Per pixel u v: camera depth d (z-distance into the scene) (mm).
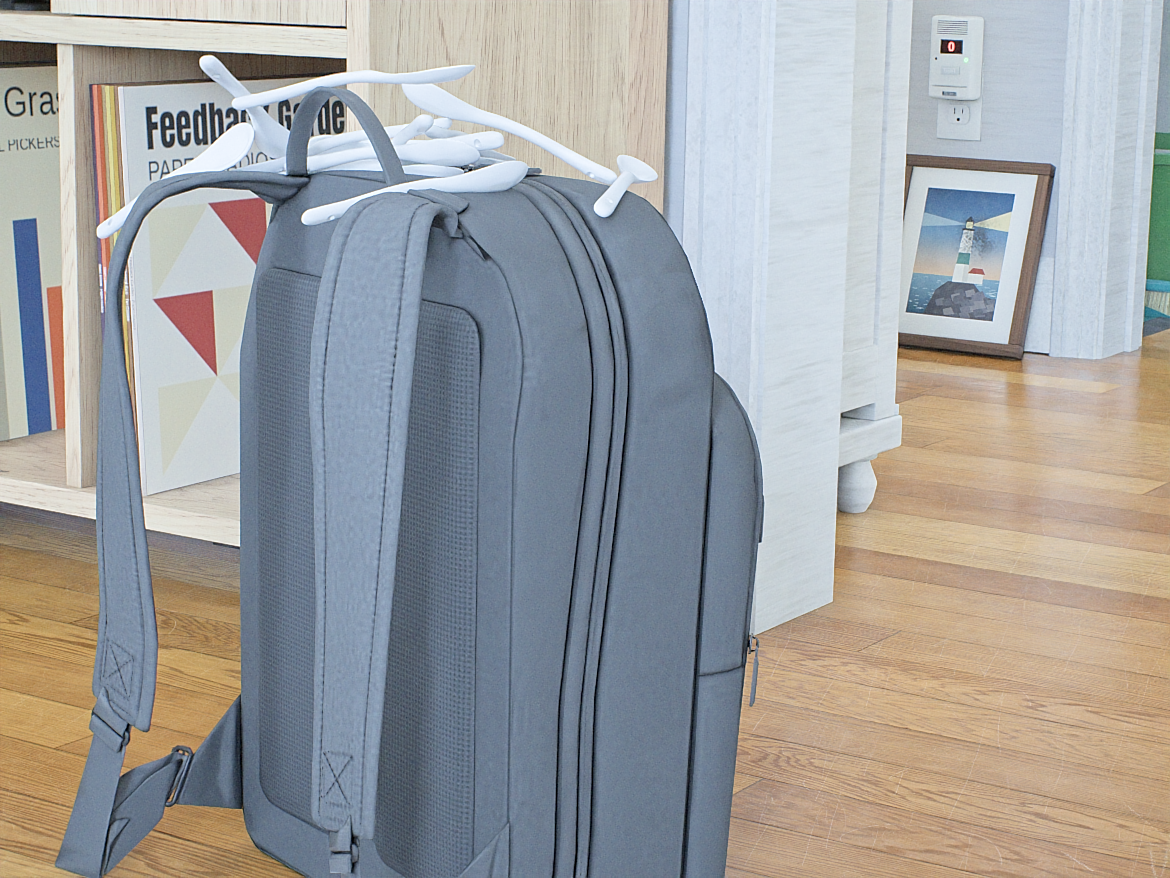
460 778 1413
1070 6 3578
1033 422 3155
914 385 3405
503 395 1357
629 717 1432
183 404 1983
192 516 1904
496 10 1864
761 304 2101
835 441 2235
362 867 1518
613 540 1411
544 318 1359
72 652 2062
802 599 2219
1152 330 3933
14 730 1858
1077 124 3603
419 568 1419
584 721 1415
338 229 1343
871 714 1939
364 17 1741
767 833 1674
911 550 2471
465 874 1384
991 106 3694
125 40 1869
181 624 2152
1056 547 2495
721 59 2069
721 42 2066
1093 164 3610
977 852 1647
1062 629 2194
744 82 2067
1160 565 2430
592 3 1970
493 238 1369
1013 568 2407
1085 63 3587
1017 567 2411
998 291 3650
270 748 1578
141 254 1932
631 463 1404
